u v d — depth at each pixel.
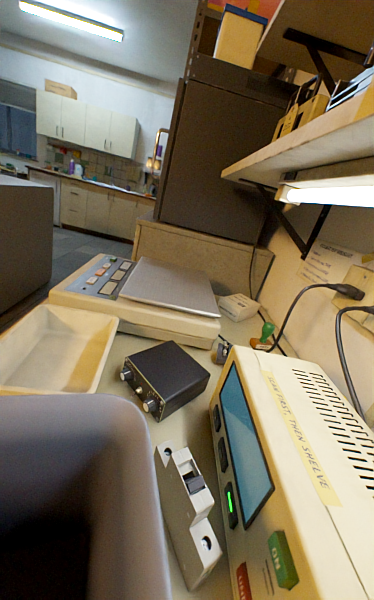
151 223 0.716
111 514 0.137
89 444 0.155
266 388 0.230
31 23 3.079
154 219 0.785
